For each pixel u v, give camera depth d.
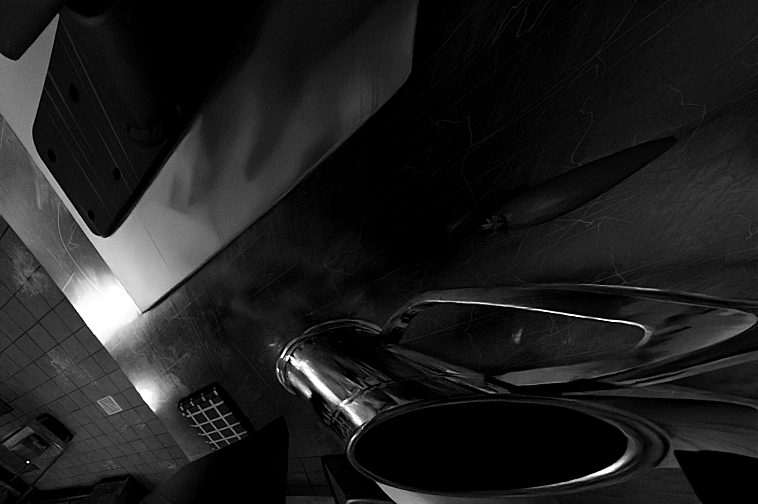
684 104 0.121
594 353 0.169
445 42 0.116
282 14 0.111
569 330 0.164
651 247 0.141
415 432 0.148
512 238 0.143
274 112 0.123
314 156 0.128
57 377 1.607
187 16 0.105
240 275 0.180
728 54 0.116
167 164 0.143
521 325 0.165
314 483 1.604
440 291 0.134
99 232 0.167
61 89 0.133
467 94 0.121
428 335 0.177
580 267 0.147
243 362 0.228
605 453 0.096
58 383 1.648
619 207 0.135
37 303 1.246
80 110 0.134
